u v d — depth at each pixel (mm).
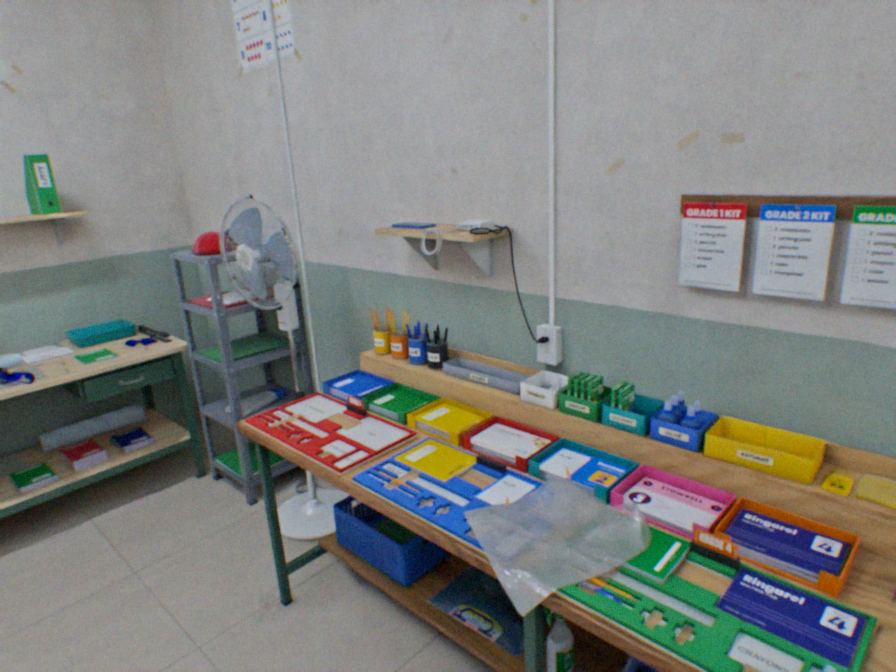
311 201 2649
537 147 1772
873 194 1239
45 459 2984
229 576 2422
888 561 1208
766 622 1054
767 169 1363
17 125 2903
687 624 1066
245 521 2786
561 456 1638
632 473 1498
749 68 1337
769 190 1371
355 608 2211
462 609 1931
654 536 1285
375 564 2150
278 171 2773
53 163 3035
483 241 1962
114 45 3142
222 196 3215
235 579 2402
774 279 1384
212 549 2598
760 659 989
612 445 1619
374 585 2323
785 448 1437
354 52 2215
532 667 1321
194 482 3155
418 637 2062
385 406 2031
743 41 1332
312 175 2595
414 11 1967
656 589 1153
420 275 2273
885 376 1305
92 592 2376
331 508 2781
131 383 2847
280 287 2436
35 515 2937
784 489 1327
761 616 1067
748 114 1362
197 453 3163
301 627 2136
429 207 2148
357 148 2341
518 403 1822
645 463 1561
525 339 1991
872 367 1318
